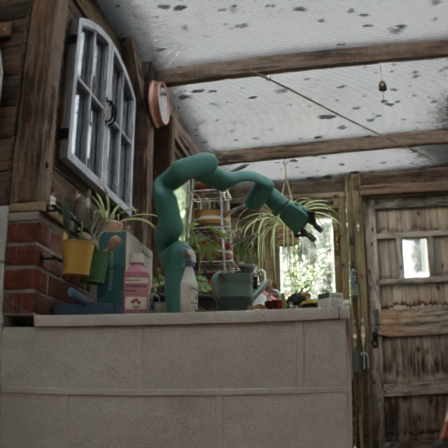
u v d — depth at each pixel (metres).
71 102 2.669
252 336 1.973
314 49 3.598
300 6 3.202
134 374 2.002
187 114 4.306
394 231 5.371
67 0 2.491
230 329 1.989
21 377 2.056
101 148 3.003
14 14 2.414
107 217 2.896
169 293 2.512
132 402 1.980
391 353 5.128
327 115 4.398
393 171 5.437
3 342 2.097
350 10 3.242
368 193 5.401
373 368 5.098
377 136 4.739
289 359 1.938
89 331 2.059
